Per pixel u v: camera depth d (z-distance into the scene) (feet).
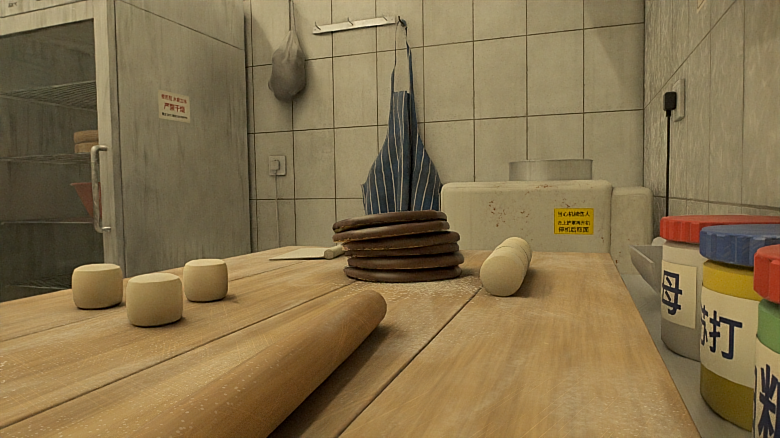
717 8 2.815
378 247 1.721
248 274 1.955
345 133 7.273
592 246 4.512
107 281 1.383
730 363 0.897
